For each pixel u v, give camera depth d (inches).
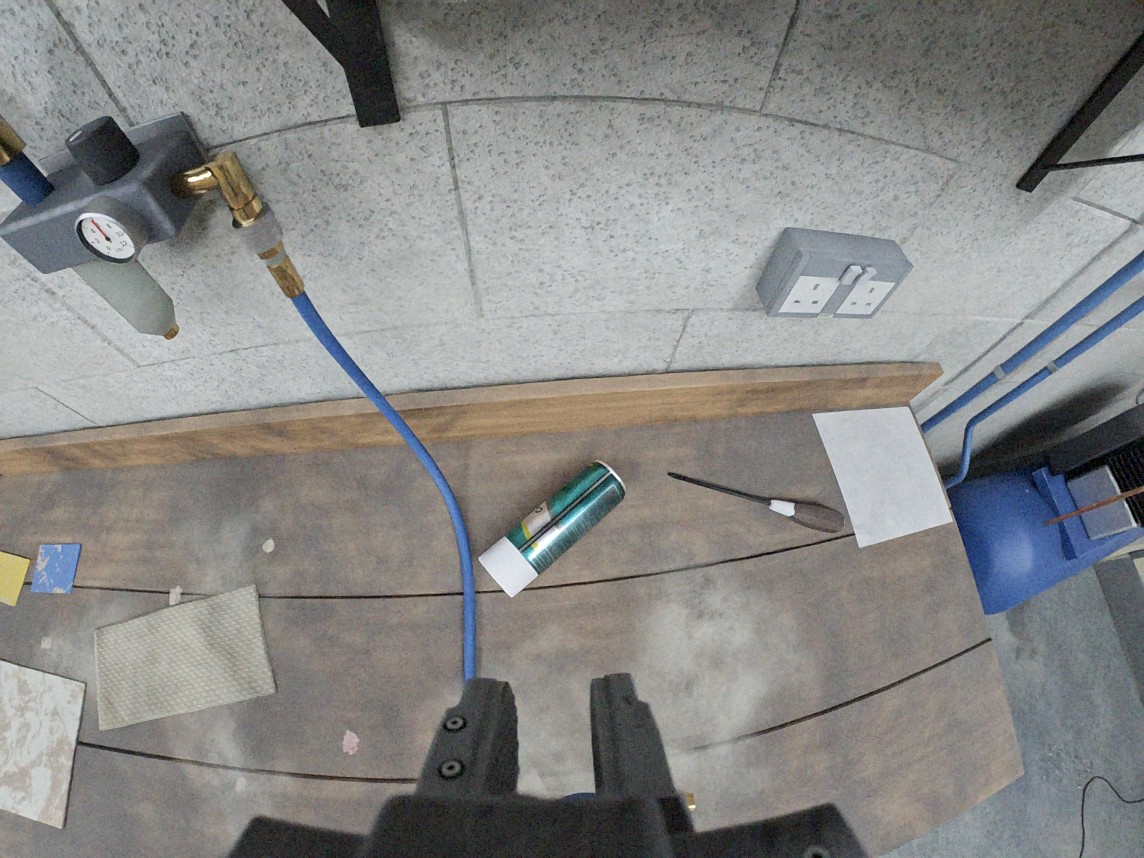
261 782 14.17
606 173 11.91
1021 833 35.30
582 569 20.57
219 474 21.12
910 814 14.70
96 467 20.01
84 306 11.43
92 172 6.05
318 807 14.08
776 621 19.70
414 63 8.14
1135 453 28.10
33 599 15.81
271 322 14.99
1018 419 41.23
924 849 35.89
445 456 22.79
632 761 2.75
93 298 11.28
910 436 25.26
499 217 12.89
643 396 21.38
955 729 16.66
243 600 18.05
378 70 7.91
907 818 14.61
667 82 9.40
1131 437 26.71
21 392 14.28
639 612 19.74
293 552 19.65
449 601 19.39
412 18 7.18
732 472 23.38
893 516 22.55
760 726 17.26
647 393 21.16
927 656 18.69
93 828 11.30
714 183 12.48
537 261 14.82
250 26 6.30
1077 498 34.29
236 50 6.64
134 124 7.12
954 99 9.22
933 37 7.68
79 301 11.15
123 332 13.18
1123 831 33.15
